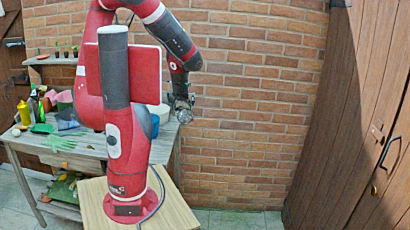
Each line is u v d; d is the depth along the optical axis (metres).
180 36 0.845
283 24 1.346
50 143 1.181
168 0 1.330
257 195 1.905
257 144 1.699
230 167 1.799
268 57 1.439
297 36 1.369
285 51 1.414
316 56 1.412
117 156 0.704
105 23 0.791
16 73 1.578
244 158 1.758
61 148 1.164
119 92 0.638
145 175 0.782
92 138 1.280
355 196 0.837
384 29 0.709
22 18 1.386
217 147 1.732
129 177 0.736
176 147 1.682
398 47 0.637
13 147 1.216
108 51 0.583
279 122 1.616
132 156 0.725
